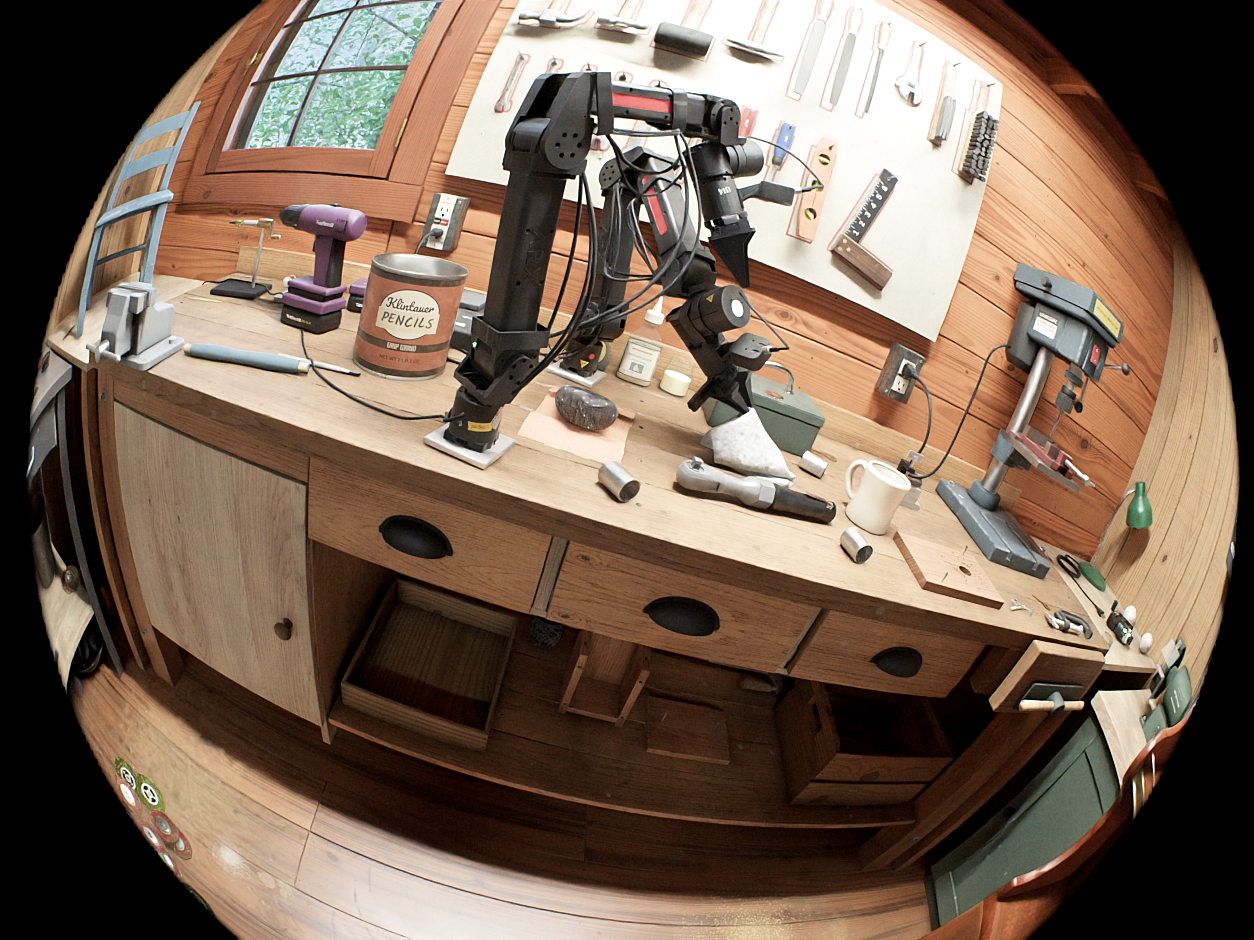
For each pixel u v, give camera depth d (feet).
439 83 3.003
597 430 2.742
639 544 2.214
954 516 3.629
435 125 3.160
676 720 4.091
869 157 3.151
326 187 3.312
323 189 3.317
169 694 3.094
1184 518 3.064
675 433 3.180
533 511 2.163
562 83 1.675
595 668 4.129
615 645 4.021
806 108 3.029
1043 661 2.358
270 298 3.195
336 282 2.831
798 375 3.990
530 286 2.024
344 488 2.253
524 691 3.965
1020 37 2.206
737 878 3.732
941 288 3.528
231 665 2.875
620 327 3.330
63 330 1.912
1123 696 2.699
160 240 3.340
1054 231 3.263
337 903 2.420
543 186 1.808
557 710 3.908
